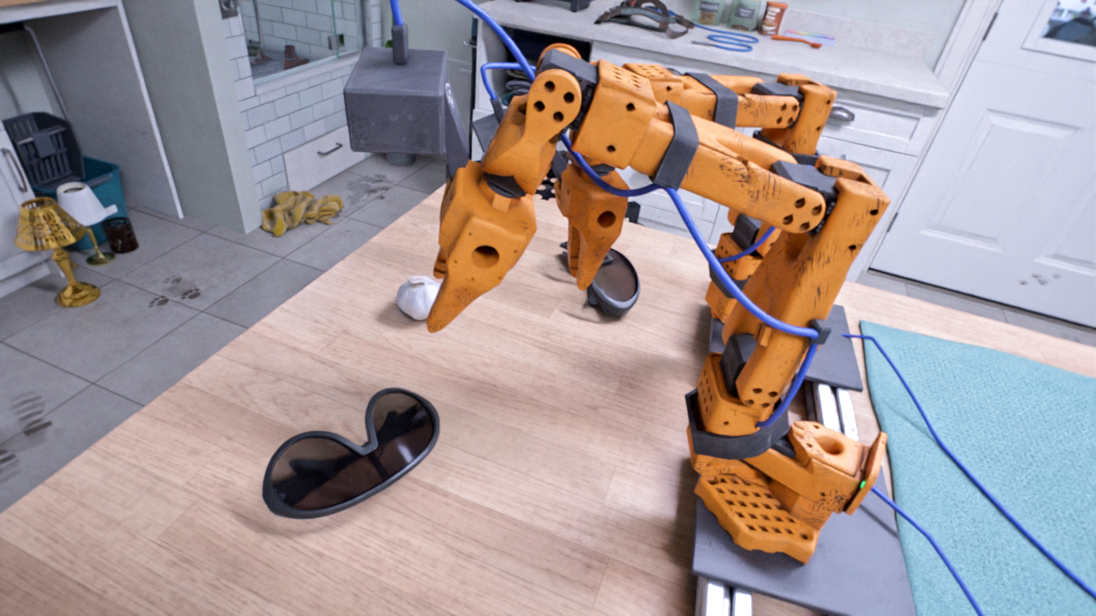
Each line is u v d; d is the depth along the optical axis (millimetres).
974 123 2239
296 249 2369
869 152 1919
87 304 1968
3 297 1955
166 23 1986
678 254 798
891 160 1907
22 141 2042
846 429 516
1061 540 473
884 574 397
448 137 309
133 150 2341
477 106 2368
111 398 1655
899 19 2153
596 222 445
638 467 498
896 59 2121
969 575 440
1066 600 430
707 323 676
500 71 2453
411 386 549
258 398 518
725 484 427
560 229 822
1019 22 2029
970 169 2328
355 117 279
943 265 2561
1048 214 2309
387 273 694
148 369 1759
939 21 2112
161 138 2301
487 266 311
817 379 561
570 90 259
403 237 763
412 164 3138
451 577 405
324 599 384
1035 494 510
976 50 2117
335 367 559
